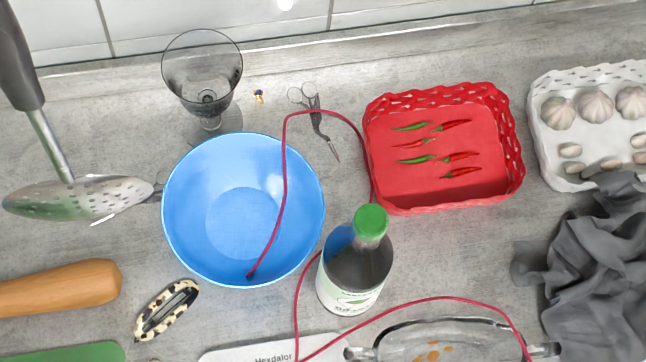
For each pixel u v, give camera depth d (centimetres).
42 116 60.3
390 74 129.3
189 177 119.1
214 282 112.4
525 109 127.5
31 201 72.2
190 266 113.2
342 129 126.6
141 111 125.9
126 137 124.7
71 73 119.4
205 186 120.7
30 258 119.4
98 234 120.7
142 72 121.9
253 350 115.7
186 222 118.8
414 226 123.1
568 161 126.4
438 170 125.1
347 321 119.1
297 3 116.2
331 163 125.1
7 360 114.6
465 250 122.6
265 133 125.9
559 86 128.1
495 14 124.8
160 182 123.2
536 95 129.0
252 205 121.4
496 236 123.3
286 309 119.1
